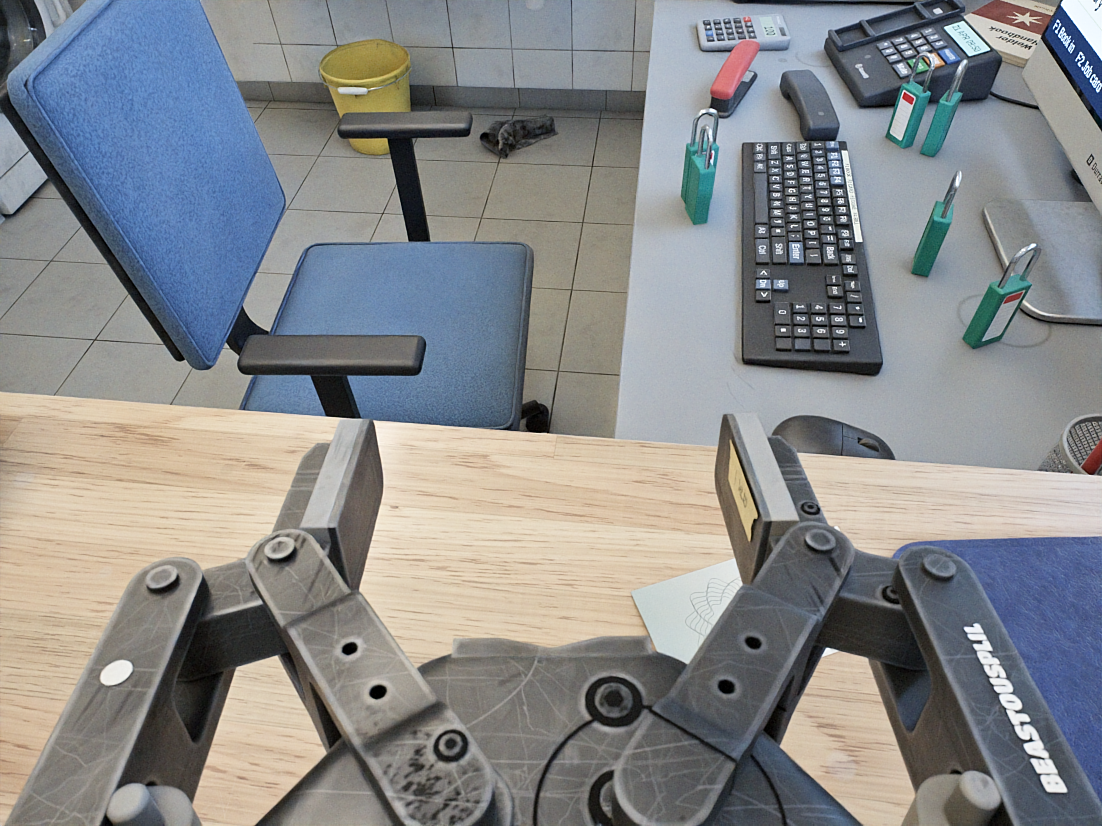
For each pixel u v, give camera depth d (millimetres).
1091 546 399
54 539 428
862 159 1045
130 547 422
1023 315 833
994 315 768
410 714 102
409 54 2580
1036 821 94
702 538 413
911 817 105
